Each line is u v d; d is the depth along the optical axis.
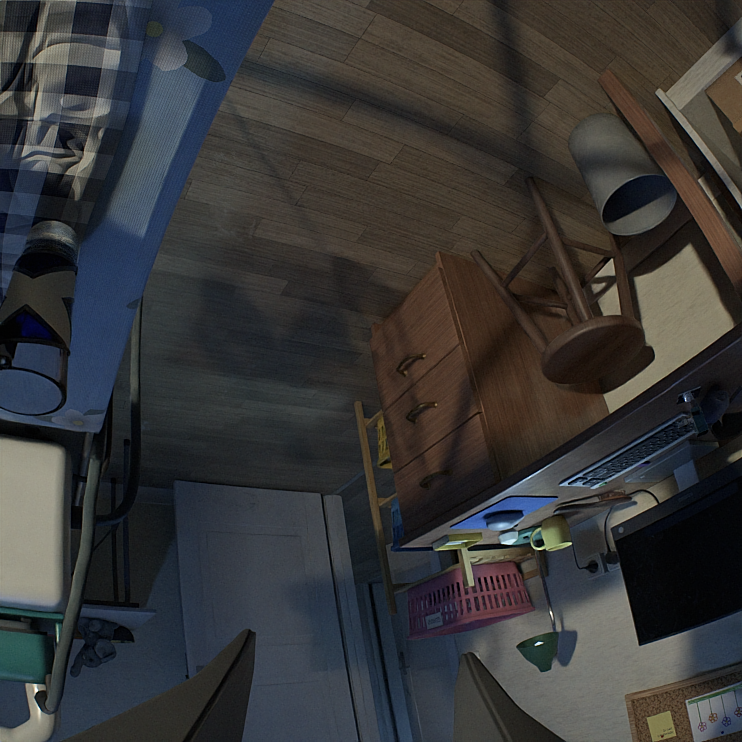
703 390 0.996
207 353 1.950
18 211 0.240
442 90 1.208
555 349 1.380
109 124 0.215
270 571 2.860
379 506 2.197
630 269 1.750
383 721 5.230
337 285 1.759
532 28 1.075
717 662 1.243
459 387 1.494
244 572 2.779
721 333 1.446
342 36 1.053
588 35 1.093
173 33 0.186
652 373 1.646
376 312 1.908
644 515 1.421
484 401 1.448
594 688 1.581
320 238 1.573
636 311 1.726
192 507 2.807
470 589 1.727
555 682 1.723
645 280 1.706
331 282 1.742
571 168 1.463
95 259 0.283
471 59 1.140
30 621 0.433
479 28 1.069
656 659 1.421
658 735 1.312
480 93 1.225
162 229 0.280
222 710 0.094
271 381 2.173
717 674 1.216
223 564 2.740
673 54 1.134
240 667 0.107
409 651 4.114
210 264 1.583
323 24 1.021
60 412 0.408
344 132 1.277
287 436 2.596
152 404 2.179
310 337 1.970
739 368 0.942
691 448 1.266
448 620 1.748
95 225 0.263
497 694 0.104
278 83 1.130
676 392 0.976
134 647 2.408
